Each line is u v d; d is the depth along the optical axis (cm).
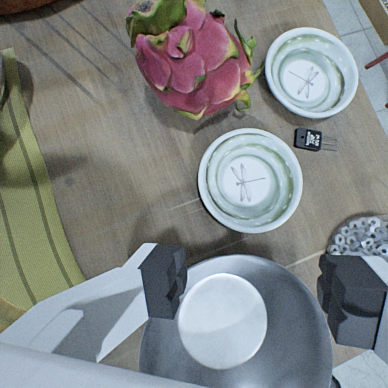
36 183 19.1
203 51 13.4
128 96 21.0
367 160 22.6
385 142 23.0
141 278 6.1
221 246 20.1
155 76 13.9
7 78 20.0
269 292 18.8
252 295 19.6
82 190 19.6
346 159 22.4
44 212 18.9
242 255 14.9
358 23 126.5
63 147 19.9
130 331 6.1
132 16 11.3
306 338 16.7
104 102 20.7
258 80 22.5
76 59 21.0
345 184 22.0
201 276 18.7
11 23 20.8
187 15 12.8
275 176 20.4
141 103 21.1
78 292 5.1
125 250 19.3
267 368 17.8
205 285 19.4
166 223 19.9
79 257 18.8
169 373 16.3
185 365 17.6
